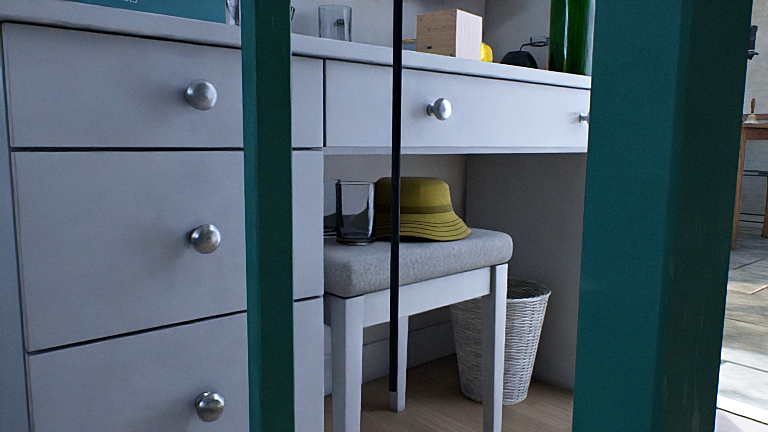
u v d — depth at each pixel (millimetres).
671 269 126
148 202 647
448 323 1698
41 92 570
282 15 353
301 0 1289
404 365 1349
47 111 575
